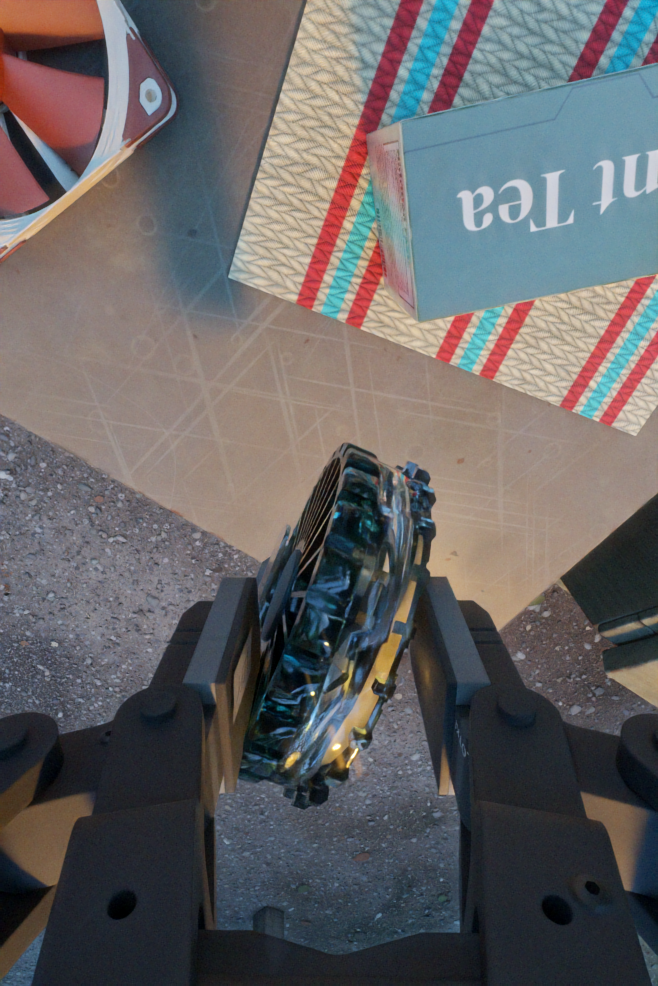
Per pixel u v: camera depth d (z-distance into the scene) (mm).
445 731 87
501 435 313
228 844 2149
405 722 1861
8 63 205
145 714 75
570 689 1820
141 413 296
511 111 174
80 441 302
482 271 196
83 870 51
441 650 91
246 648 103
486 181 182
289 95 230
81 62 224
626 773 70
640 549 468
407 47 224
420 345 283
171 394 292
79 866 51
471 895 59
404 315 275
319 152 240
